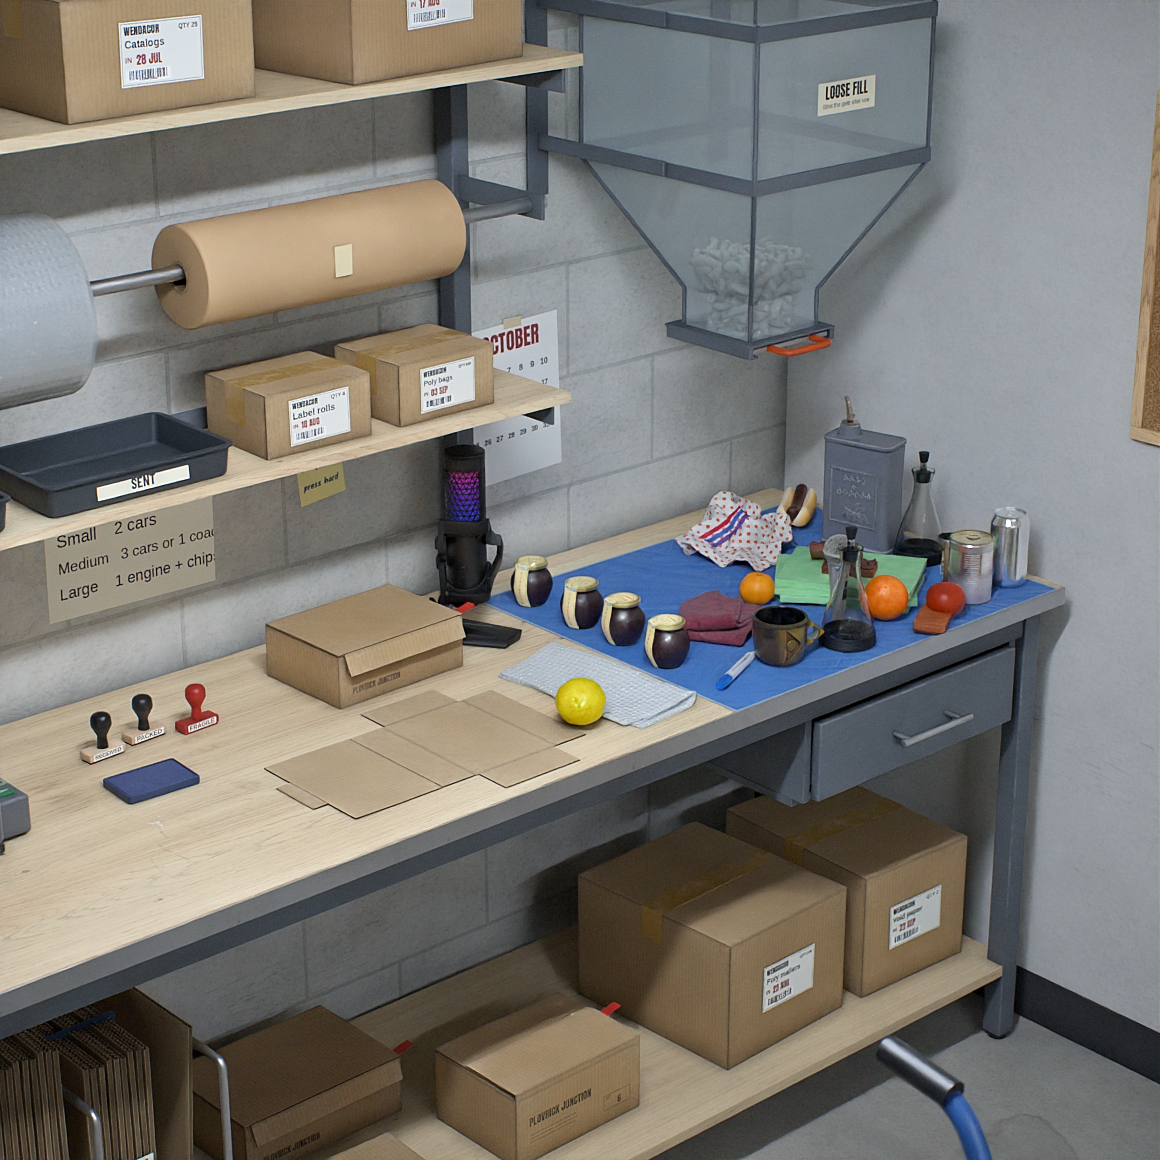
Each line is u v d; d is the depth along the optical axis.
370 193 3.735
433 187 3.792
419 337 3.977
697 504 4.745
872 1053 4.632
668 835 4.577
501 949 4.716
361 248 3.673
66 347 3.339
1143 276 4.119
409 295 4.149
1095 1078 4.551
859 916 4.454
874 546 4.491
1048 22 4.159
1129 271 4.157
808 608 4.259
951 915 4.606
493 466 4.374
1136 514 4.267
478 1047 4.107
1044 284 4.297
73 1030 3.480
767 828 4.602
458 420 3.904
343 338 4.082
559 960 4.634
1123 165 4.115
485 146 4.171
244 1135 3.948
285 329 4.001
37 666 3.860
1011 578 4.325
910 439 4.616
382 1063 4.113
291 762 3.691
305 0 3.595
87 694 3.936
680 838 4.565
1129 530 4.287
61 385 3.396
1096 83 4.116
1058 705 4.502
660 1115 4.157
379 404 3.893
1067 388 4.313
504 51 3.772
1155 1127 4.404
